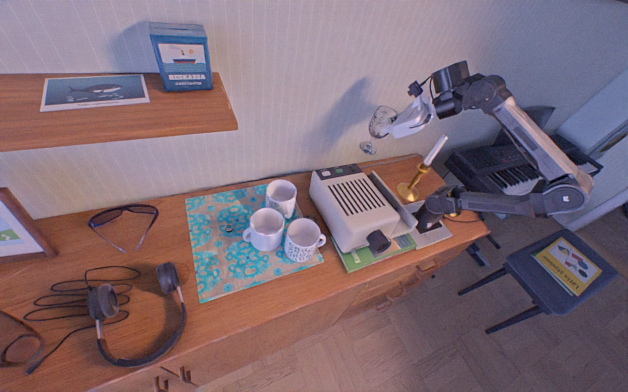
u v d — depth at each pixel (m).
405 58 0.761
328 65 0.677
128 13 0.447
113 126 0.404
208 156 0.740
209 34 0.519
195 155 0.719
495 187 1.083
